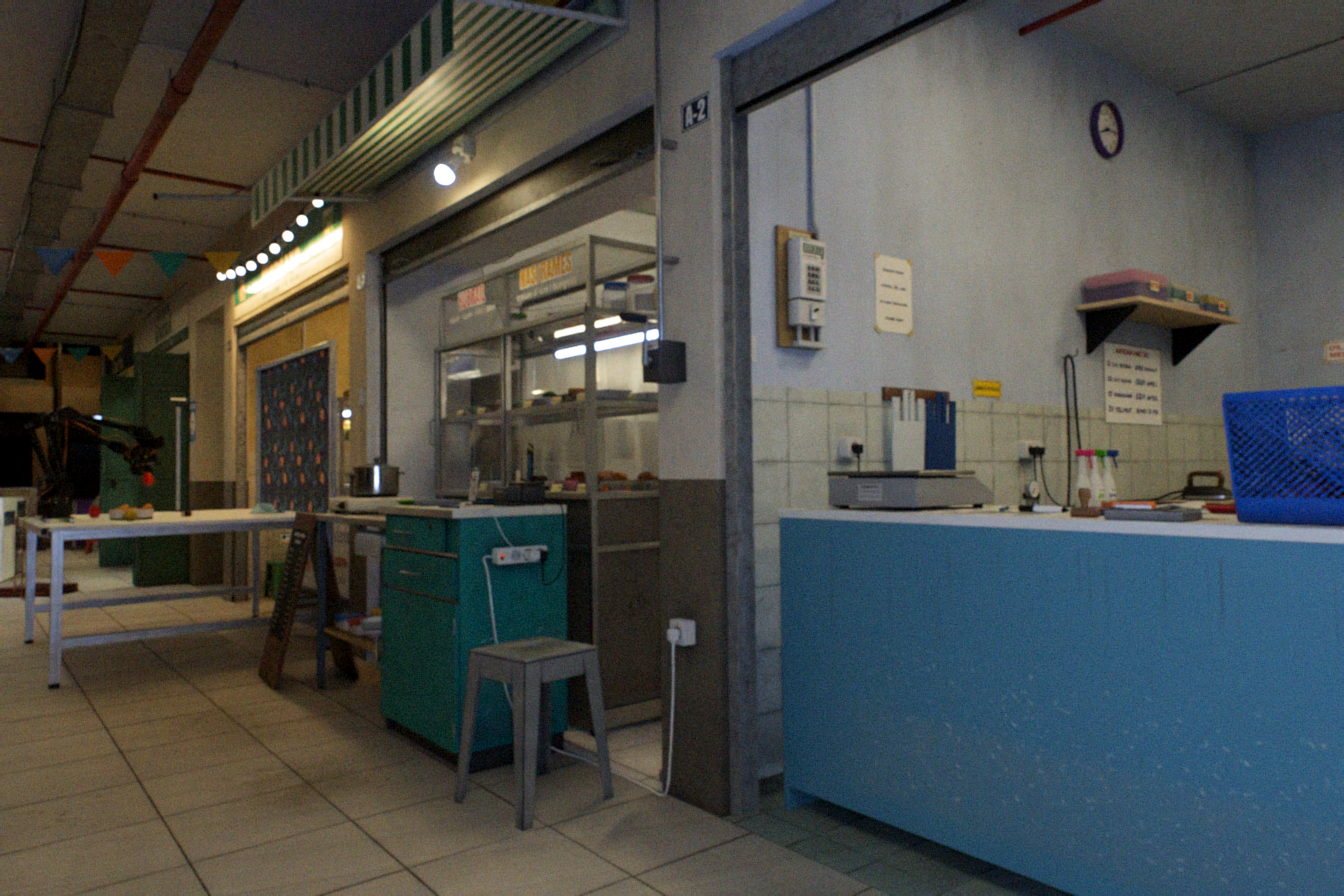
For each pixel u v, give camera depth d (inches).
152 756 125.00
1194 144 196.83
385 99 116.13
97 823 101.37
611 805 102.93
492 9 106.86
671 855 89.50
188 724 140.57
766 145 115.16
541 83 130.54
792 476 116.17
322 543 162.34
